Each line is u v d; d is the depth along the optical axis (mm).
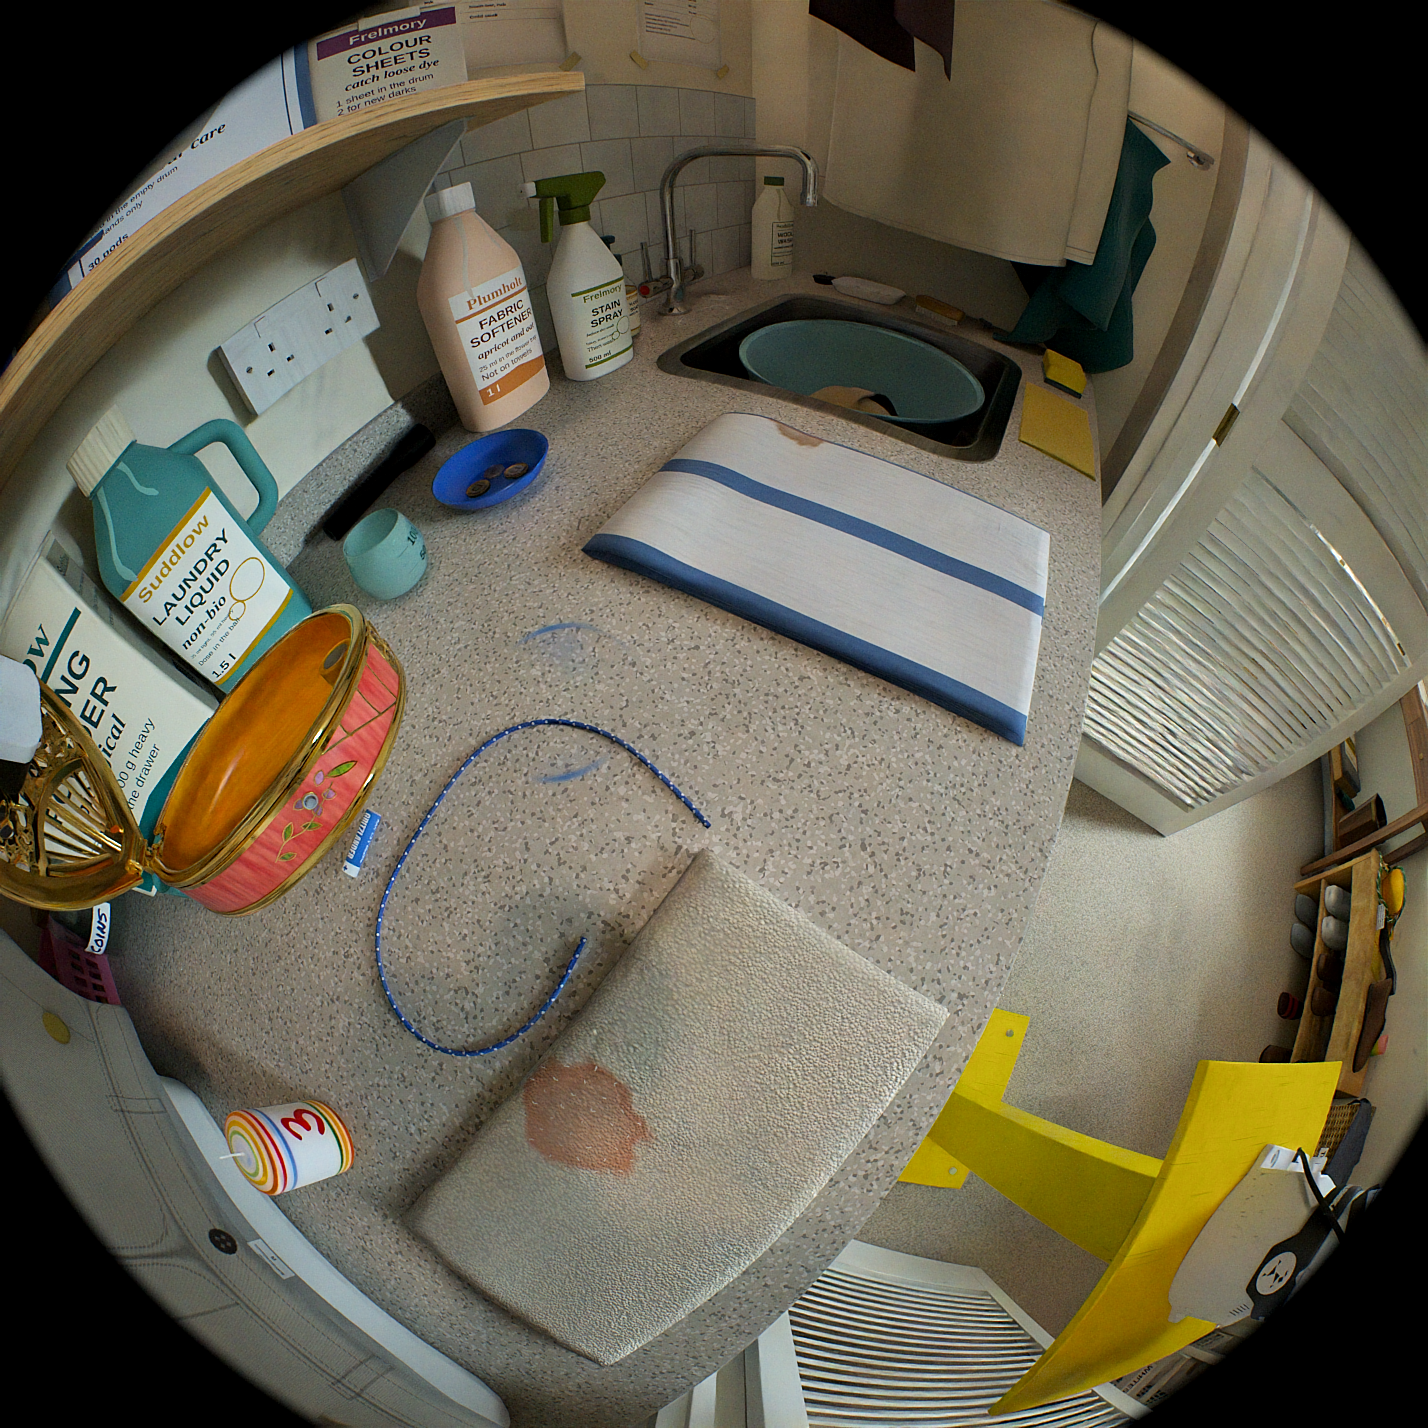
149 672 192
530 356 400
